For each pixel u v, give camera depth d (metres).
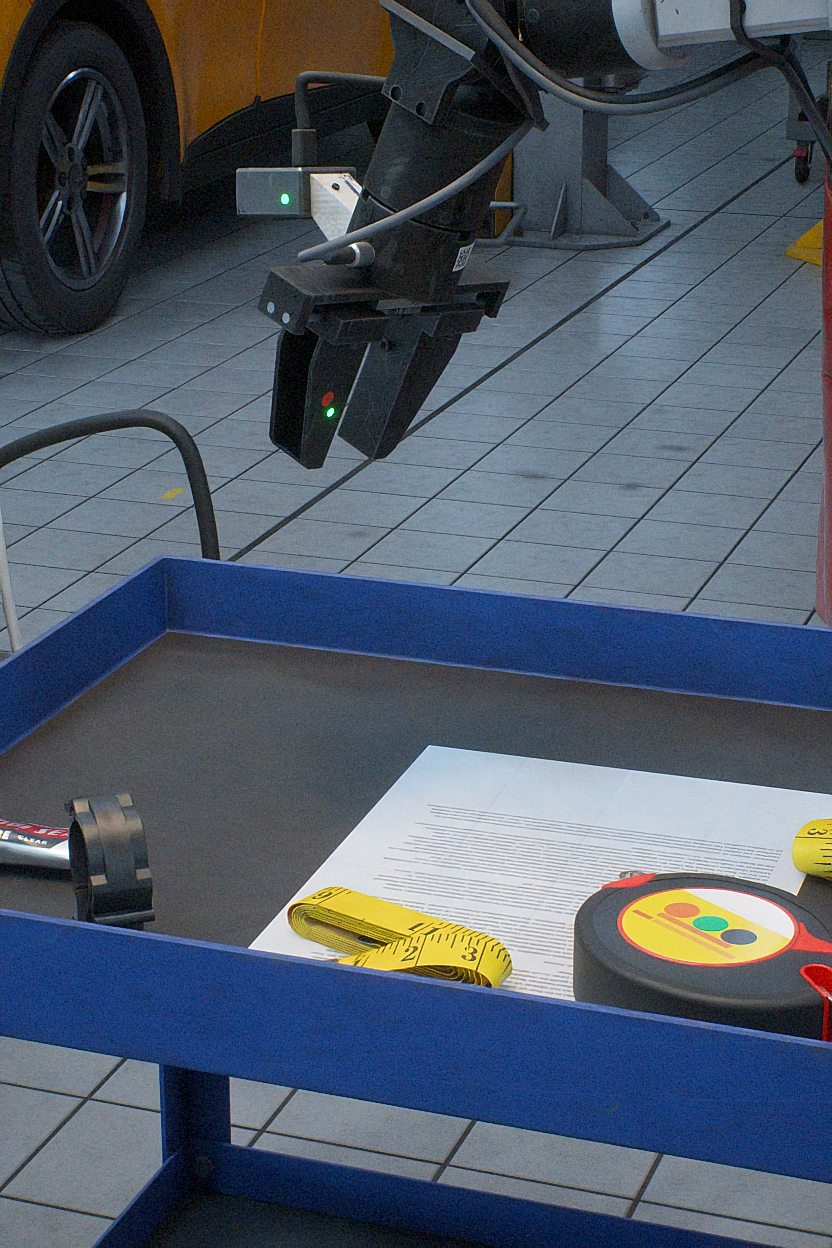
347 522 4.635
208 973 1.022
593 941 1.049
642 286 6.521
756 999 1.001
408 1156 2.607
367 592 1.450
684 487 4.840
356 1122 2.668
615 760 1.314
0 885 1.175
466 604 1.432
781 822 1.240
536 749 1.328
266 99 6.907
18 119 5.610
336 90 7.388
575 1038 0.976
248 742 1.337
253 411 5.366
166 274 6.666
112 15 6.052
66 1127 2.659
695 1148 0.973
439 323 1.241
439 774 1.296
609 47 1.109
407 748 1.329
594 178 7.160
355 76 1.254
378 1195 1.564
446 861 1.198
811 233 6.882
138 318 6.185
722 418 5.309
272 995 1.015
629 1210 2.513
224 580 1.478
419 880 1.179
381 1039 1.005
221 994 1.023
